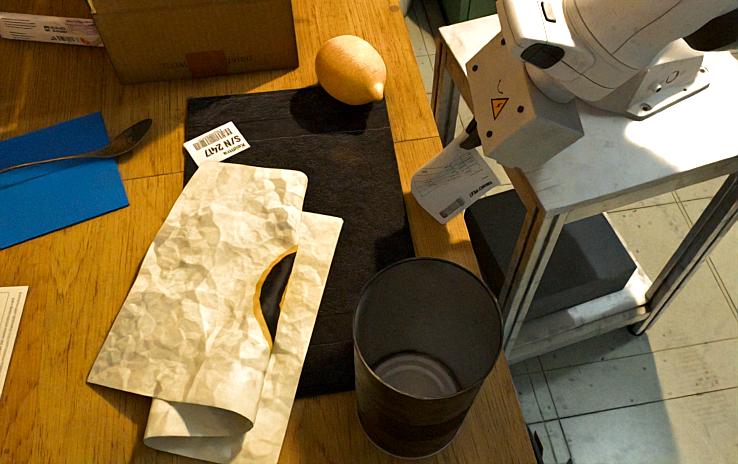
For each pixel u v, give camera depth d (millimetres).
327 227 734
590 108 1044
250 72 872
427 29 2179
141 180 779
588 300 1479
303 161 786
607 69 541
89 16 932
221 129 812
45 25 873
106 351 654
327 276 704
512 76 601
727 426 1484
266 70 874
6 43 904
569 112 601
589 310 1472
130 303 678
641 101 1036
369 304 504
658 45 527
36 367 657
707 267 1699
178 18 787
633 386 1534
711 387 1532
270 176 748
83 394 642
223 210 724
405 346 641
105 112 836
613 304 1479
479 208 1496
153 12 776
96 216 751
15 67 879
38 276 712
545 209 942
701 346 1585
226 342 632
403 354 651
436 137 812
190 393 607
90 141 807
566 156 993
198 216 723
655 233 1755
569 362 1566
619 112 1036
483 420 627
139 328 658
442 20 2201
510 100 597
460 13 1987
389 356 651
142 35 800
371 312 523
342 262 713
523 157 621
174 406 612
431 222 745
